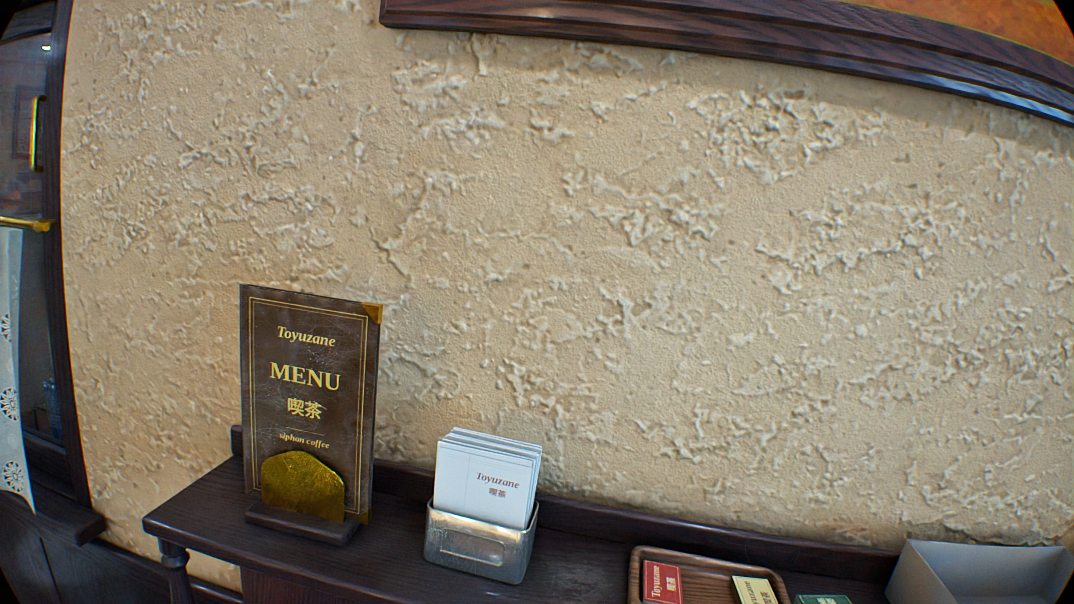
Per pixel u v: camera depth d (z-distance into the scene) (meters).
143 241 0.590
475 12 0.452
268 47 0.517
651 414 0.534
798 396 0.506
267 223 0.558
